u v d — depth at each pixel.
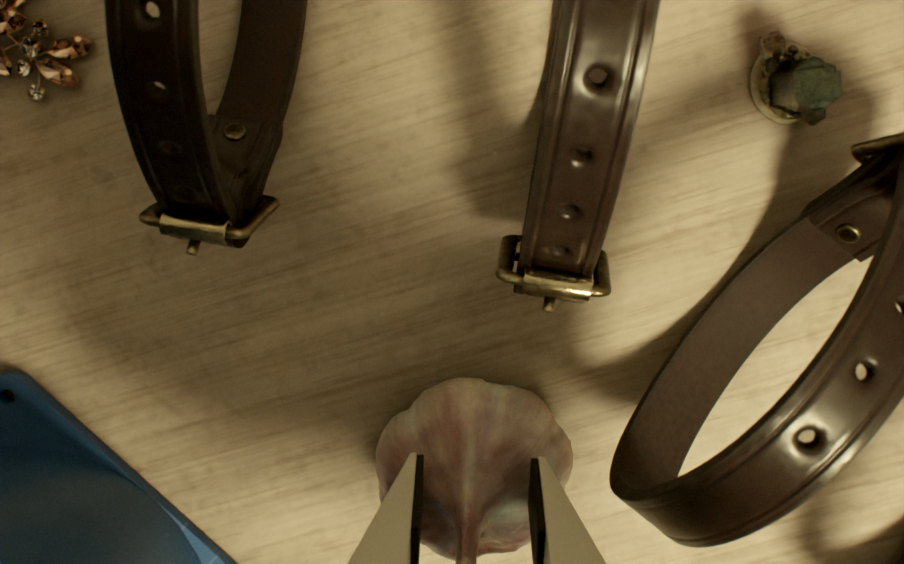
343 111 0.315
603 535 0.329
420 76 0.312
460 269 0.320
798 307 0.314
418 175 0.317
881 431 0.317
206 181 0.249
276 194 0.321
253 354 0.329
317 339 0.327
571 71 0.209
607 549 0.330
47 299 0.332
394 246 0.320
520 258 0.258
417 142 0.315
